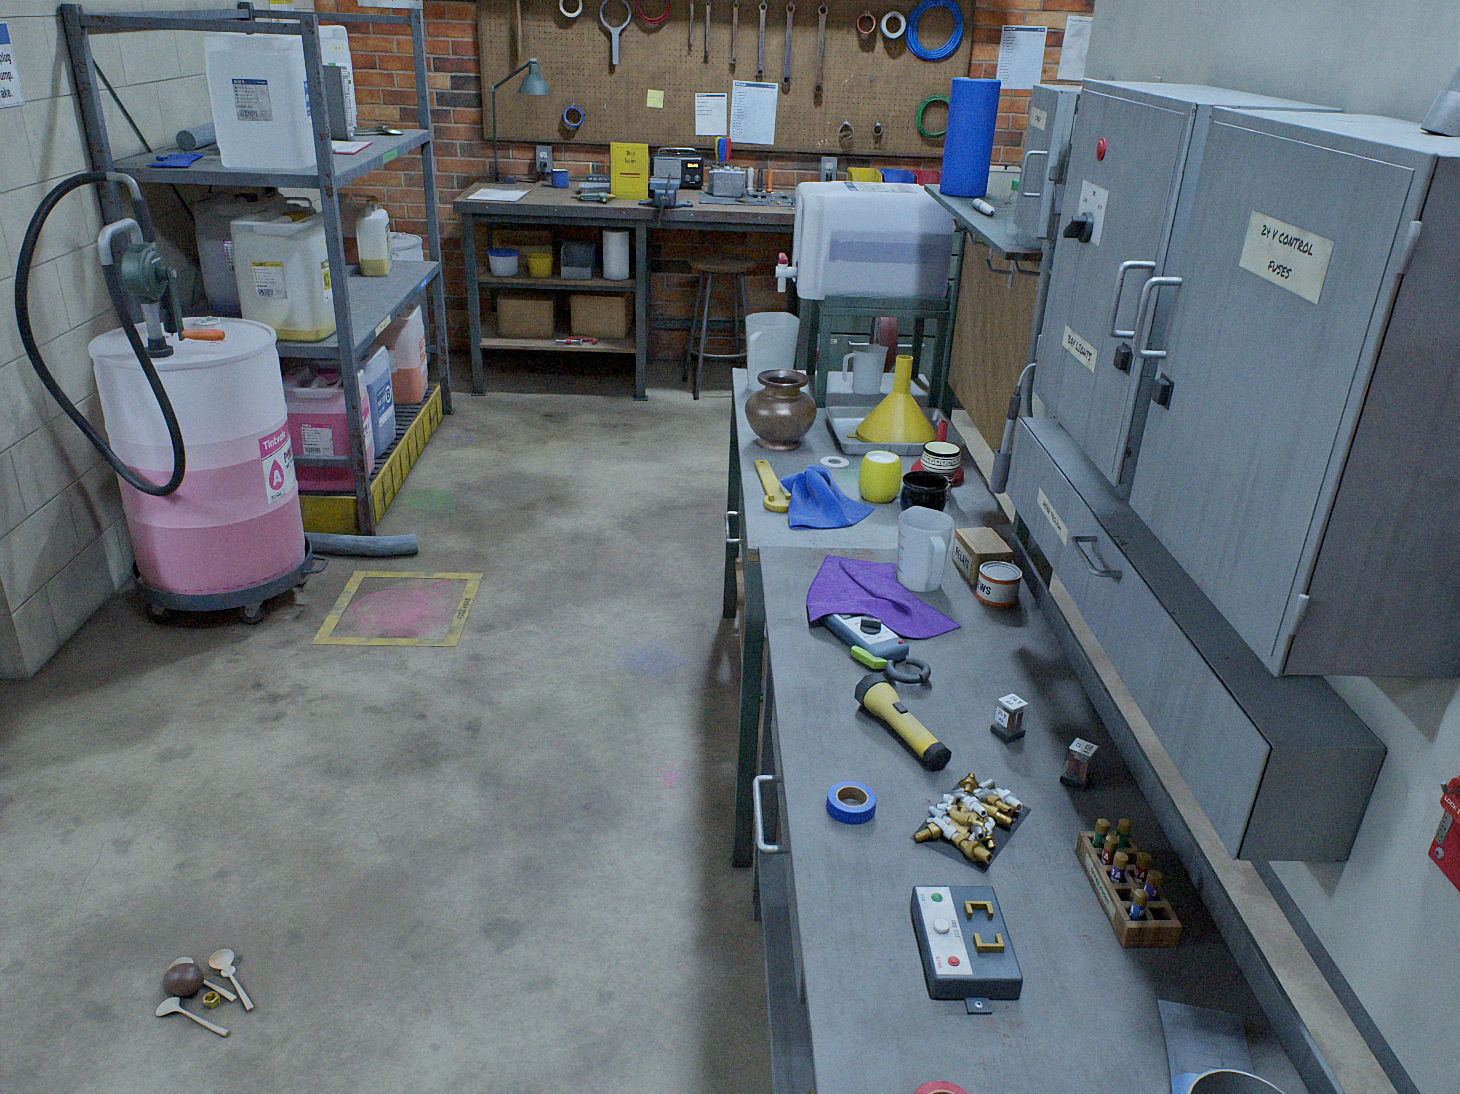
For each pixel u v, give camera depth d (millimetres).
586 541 3930
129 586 3510
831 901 1222
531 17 5169
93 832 2503
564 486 4358
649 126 5394
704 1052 2047
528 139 5399
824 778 1416
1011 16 5254
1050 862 1293
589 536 3967
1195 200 1004
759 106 5367
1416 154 698
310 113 3404
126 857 2437
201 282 4029
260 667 3129
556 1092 1961
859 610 1742
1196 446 988
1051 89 1619
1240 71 1227
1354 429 762
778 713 1540
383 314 3940
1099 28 1662
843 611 1740
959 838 1298
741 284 5229
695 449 4772
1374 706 963
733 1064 2027
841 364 5255
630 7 5163
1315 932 1044
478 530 3974
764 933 2036
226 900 2336
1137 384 1131
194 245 3966
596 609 3500
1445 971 866
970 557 1903
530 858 2486
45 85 3037
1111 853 1247
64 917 2276
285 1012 2089
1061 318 1358
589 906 2362
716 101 5351
